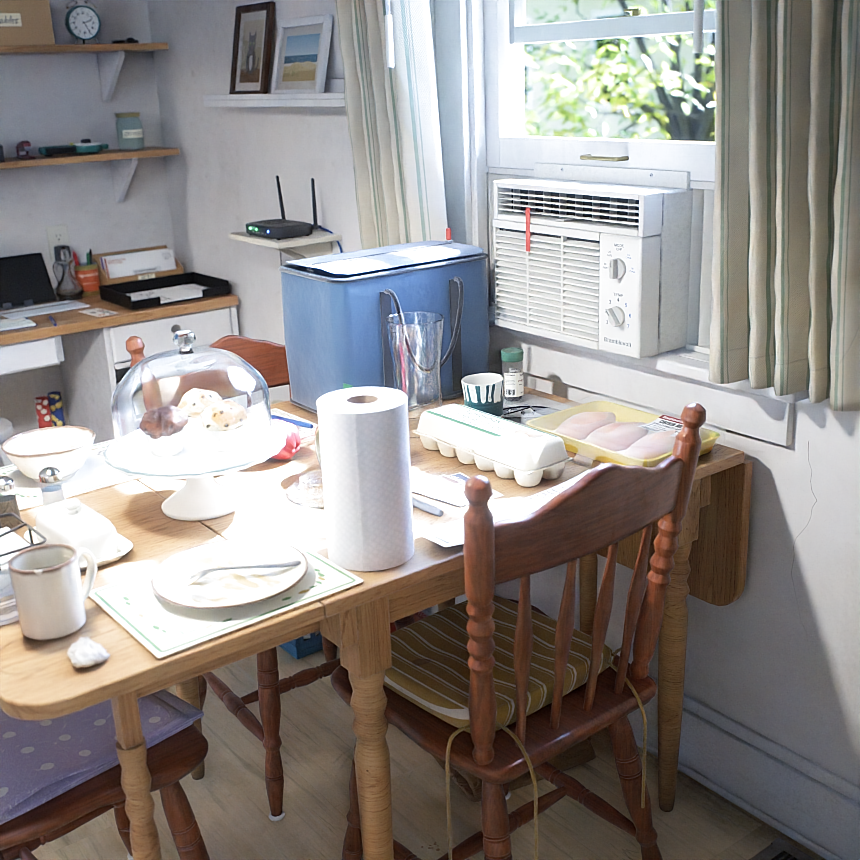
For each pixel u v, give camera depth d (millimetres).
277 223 2883
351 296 2048
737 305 1770
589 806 1931
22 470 1846
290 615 1386
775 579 1973
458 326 2173
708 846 2035
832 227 1604
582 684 1742
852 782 1934
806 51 1555
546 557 1465
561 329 2148
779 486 1920
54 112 3432
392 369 2139
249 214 3283
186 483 1732
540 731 1637
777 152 1602
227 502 1723
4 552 1534
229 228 3410
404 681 1720
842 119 1501
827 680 1929
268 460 1949
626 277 1974
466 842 1835
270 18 2903
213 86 3288
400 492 1485
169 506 1720
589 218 2031
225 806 2202
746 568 2022
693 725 2202
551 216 2155
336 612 1427
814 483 1859
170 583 1449
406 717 1686
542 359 2326
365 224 2546
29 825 1477
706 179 1940
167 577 1462
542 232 2127
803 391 1810
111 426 3329
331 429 1447
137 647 1324
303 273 2108
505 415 2146
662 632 2006
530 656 1538
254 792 2241
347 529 1484
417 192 2349
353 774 1871
